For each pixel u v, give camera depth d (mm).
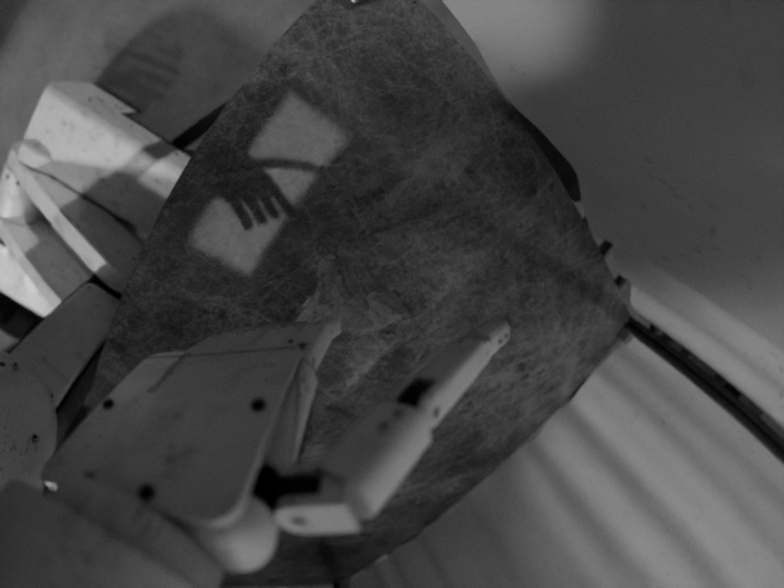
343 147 303
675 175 241
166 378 112
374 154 318
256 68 239
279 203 306
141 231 729
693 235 293
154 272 285
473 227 404
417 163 339
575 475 667
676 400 579
